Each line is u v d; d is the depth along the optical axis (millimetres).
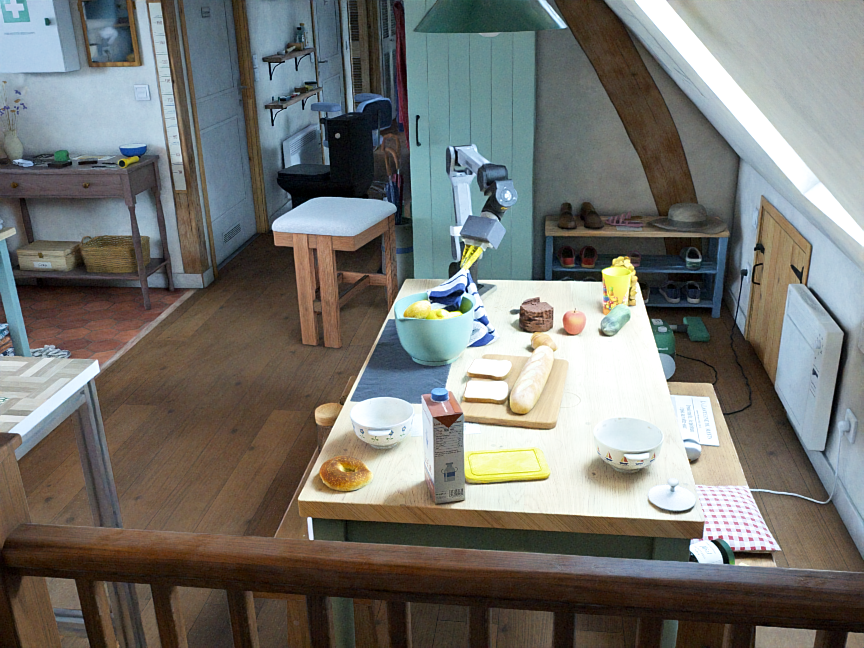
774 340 3642
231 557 1134
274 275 5265
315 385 3793
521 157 4034
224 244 5548
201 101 5123
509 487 1626
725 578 1060
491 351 2227
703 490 2049
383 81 10398
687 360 3922
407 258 4612
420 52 3916
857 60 590
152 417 3554
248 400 3674
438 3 1296
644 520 1523
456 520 1577
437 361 2135
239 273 5323
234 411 3582
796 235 3320
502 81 3915
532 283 2717
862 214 1343
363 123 5872
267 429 3427
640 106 4351
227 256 5614
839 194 1417
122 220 4989
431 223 4217
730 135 3402
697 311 4490
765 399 3540
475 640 1141
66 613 2113
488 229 2210
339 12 8175
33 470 3185
